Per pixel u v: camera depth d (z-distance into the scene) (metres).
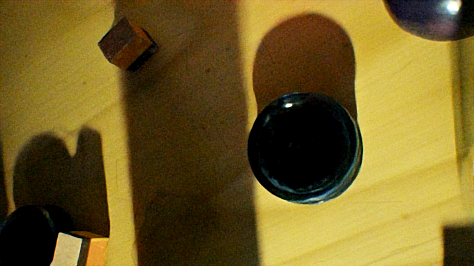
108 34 0.273
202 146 0.257
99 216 0.279
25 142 0.322
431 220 0.198
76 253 0.245
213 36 0.270
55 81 0.322
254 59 0.254
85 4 0.325
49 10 0.341
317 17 0.242
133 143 0.279
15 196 0.315
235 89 0.255
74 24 0.326
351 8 0.235
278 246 0.225
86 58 0.313
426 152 0.204
